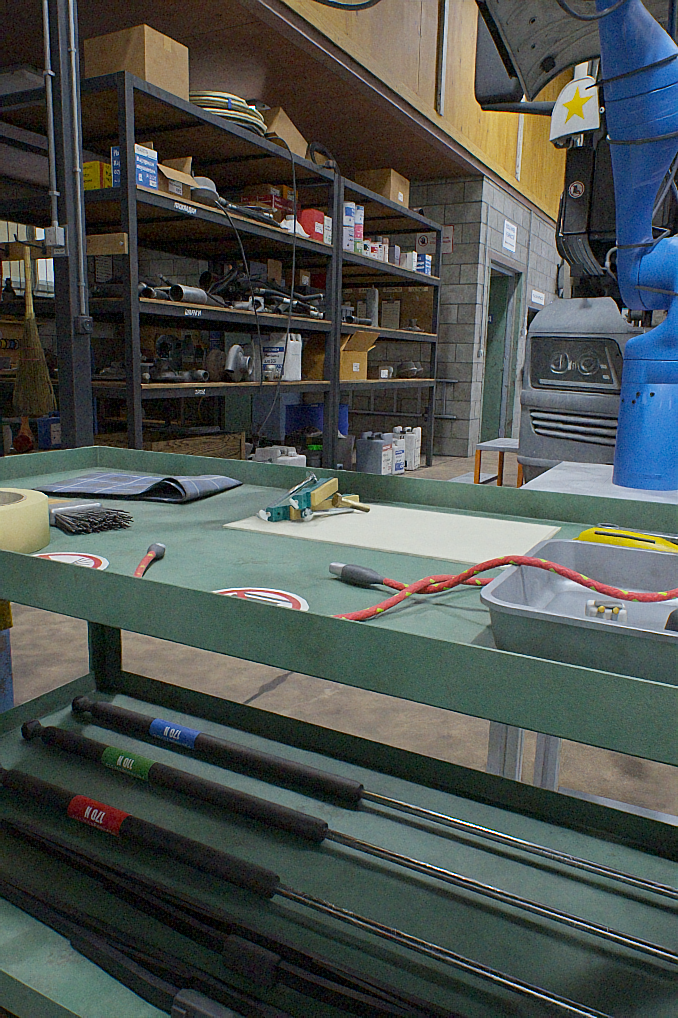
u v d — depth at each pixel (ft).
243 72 16.286
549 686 1.032
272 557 1.911
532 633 1.215
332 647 1.191
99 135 13.892
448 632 1.407
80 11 13.599
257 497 2.743
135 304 11.562
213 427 16.224
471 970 1.885
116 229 14.998
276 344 15.750
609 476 3.682
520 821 2.583
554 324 11.089
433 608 1.543
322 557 1.924
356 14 16.010
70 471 3.231
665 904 2.199
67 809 2.510
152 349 32.014
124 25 14.127
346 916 2.050
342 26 15.554
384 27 17.187
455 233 25.199
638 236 3.203
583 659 1.187
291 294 15.349
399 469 21.857
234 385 14.018
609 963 1.975
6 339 26.904
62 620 9.127
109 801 2.638
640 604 1.562
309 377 18.232
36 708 3.214
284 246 16.660
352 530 2.208
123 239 11.267
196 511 2.463
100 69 11.841
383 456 20.683
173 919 2.033
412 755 2.839
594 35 9.219
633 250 3.209
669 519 2.279
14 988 1.769
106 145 14.538
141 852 2.370
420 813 2.537
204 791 2.612
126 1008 1.801
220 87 17.219
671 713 0.961
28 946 1.982
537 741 4.433
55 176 9.973
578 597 1.599
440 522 2.352
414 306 26.231
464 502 2.581
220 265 18.548
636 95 2.841
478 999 1.853
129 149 11.102
